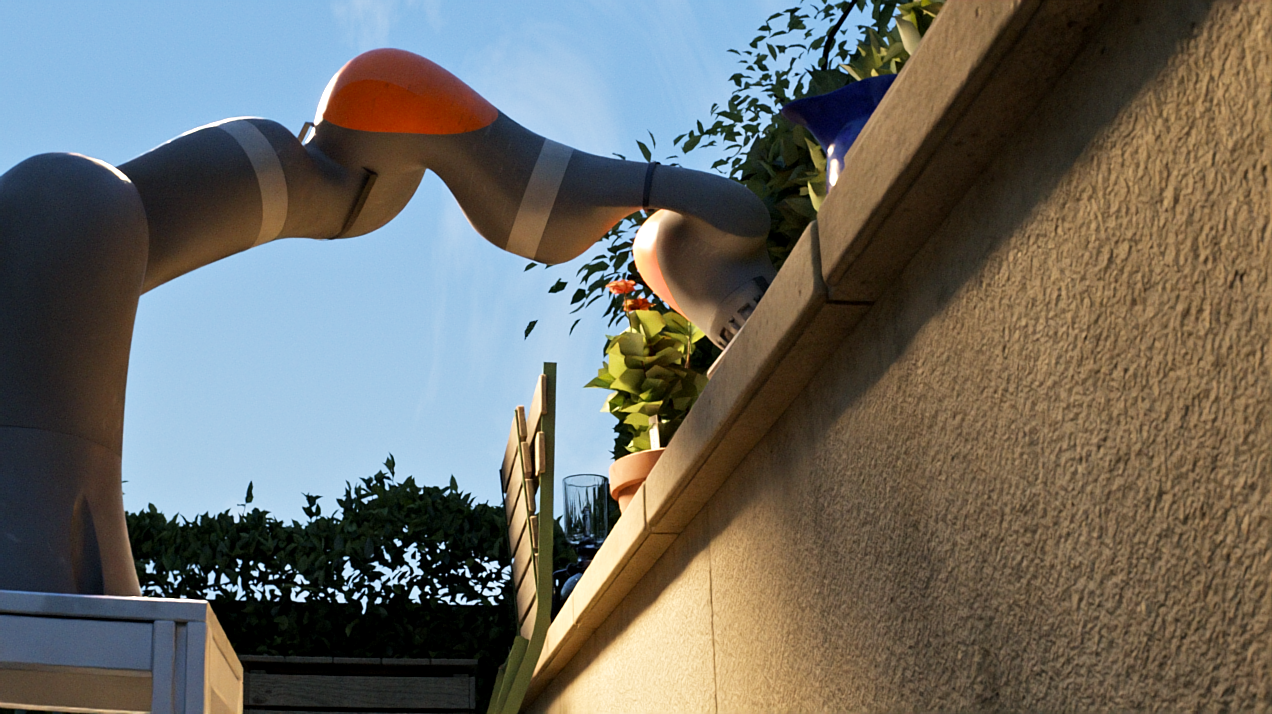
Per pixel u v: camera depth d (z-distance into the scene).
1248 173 0.353
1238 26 0.355
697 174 1.490
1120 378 0.426
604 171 1.482
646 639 1.274
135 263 1.159
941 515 0.575
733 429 0.860
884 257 0.618
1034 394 0.489
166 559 4.814
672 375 1.644
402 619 5.052
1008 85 0.476
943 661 0.564
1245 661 0.346
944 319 0.578
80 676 1.225
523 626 2.155
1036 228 0.490
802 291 0.688
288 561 4.874
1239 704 0.347
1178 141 0.390
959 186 0.552
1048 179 0.480
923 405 0.600
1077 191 0.457
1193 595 0.376
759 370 0.773
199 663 0.934
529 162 1.467
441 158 1.452
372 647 4.935
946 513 0.569
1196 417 0.379
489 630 4.933
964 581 0.547
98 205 1.131
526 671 1.846
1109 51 0.433
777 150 2.338
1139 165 0.414
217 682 1.039
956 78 0.490
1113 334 0.431
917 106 0.531
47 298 1.090
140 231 1.173
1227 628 0.357
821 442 0.750
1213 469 0.369
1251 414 0.351
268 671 3.916
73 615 0.926
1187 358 0.385
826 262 0.649
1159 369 0.401
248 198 1.308
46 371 1.083
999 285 0.522
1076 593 0.450
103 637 0.926
